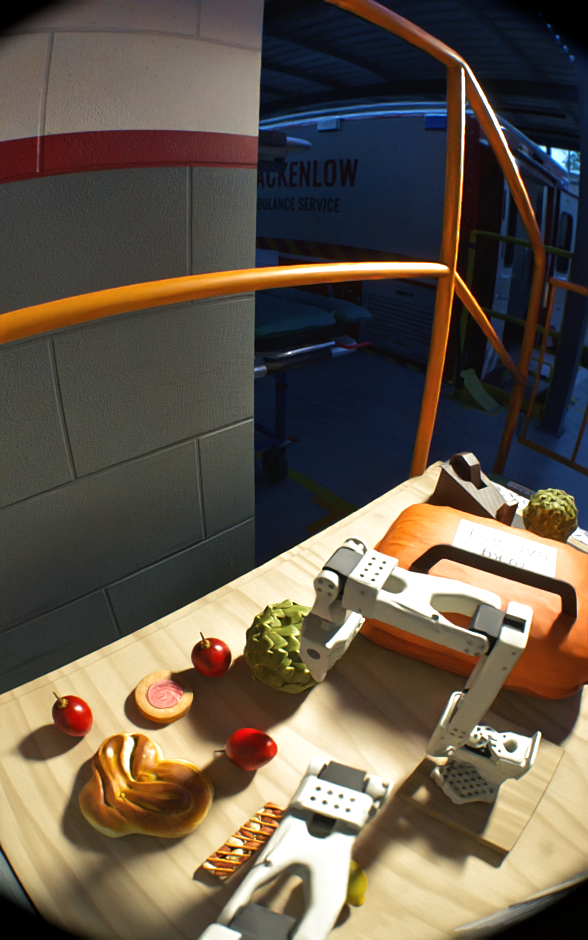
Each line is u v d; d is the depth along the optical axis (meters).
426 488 0.975
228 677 0.570
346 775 0.269
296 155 3.484
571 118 4.186
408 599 0.359
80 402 0.619
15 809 0.350
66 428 0.619
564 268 3.917
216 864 0.332
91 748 0.451
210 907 0.291
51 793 0.384
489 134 0.735
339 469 2.017
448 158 0.688
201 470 0.829
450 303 0.832
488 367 3.191
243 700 0.540
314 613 0.405
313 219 3.643
